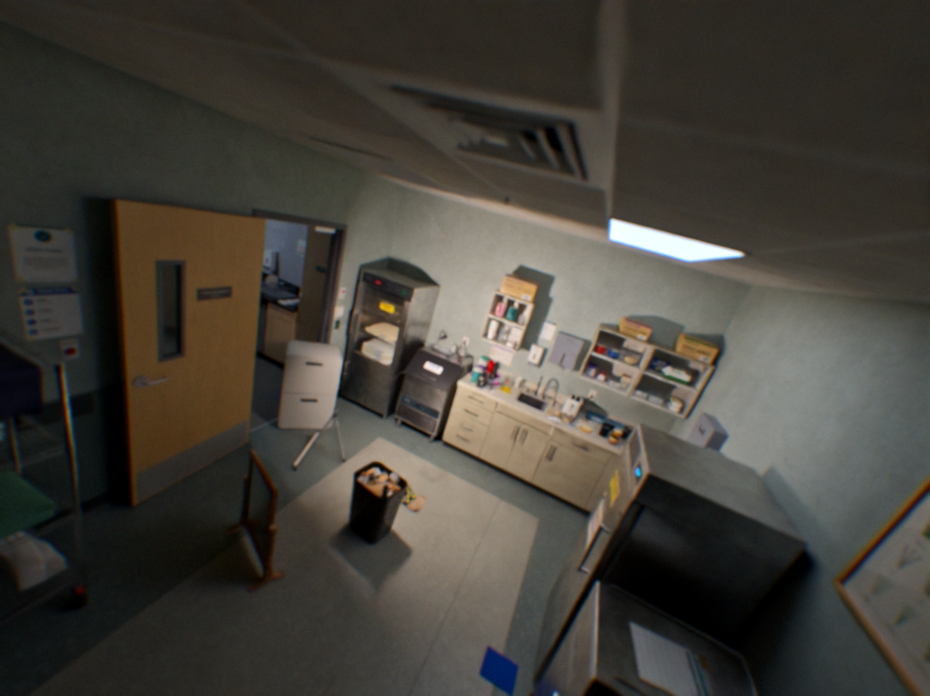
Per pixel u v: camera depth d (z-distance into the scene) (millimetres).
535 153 1023
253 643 2032
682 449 2031
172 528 2499
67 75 1670
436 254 4319
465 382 3929
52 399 2054
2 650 1753
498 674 2225
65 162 1762
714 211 1002
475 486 3776
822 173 566
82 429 2239
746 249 1466
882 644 1139
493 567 2923
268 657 1993
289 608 2241
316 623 2206
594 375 3881
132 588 2117
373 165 2648
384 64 655
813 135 463
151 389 2376
